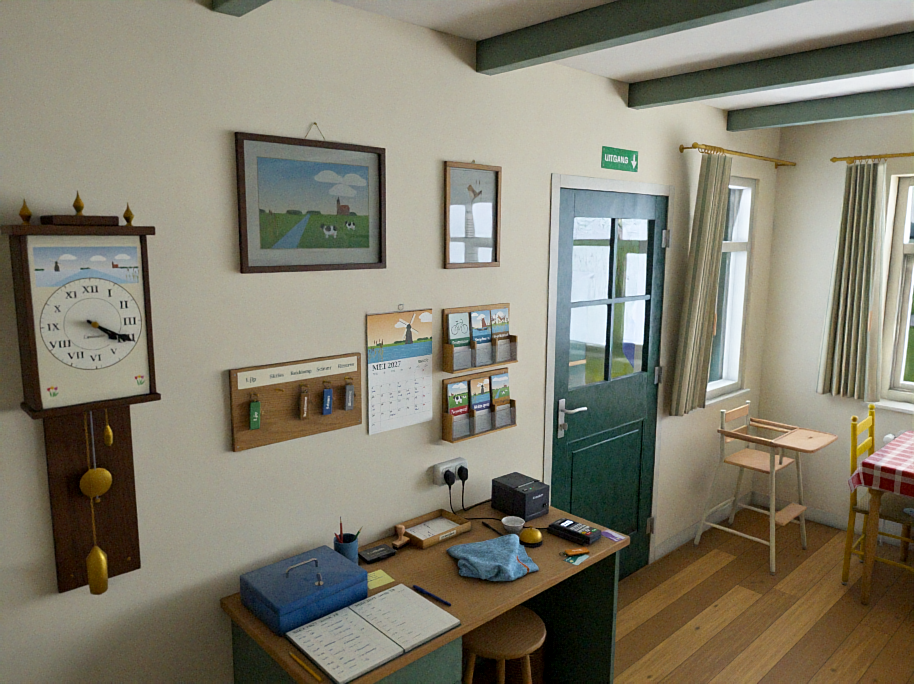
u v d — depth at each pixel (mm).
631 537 3641
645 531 3736
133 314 1655
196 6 1787
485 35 2394
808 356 4314
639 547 3712
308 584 1943
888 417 4013
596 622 2567
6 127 1536
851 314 4032
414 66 2293
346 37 2102
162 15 1732
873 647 3047
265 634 1851
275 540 2142
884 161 3899
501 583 2129
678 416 3648
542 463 3033
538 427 2983
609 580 2501
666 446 3784
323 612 1926
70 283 1554
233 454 2009
